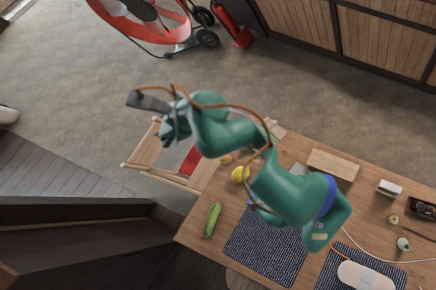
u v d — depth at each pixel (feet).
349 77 6.509
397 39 4.967
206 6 7.361
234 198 3.157
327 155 3.143
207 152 1.318
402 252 2.938
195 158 4.163
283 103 6.256
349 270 2.712
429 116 6.120
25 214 3.323
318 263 2.901
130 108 6.222
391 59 5.688
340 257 2.912
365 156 5.778
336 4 4.734
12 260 2.772
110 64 6.673
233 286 3.626
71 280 3.230
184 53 6.787
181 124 1.417
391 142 5.893
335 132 5.984
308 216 1.392
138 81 6.489
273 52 6.788
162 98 6.316
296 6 5.275
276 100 6.285
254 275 2.861
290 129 6.015
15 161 5.767
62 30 7.072
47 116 6.155
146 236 4.559
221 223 3.055
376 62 6.057
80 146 5.885
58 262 3.031
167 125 1.500
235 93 6.358
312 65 6.640
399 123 6.059
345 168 3.085
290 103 6.255
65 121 6.107
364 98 6.296
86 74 6.568
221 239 2.993
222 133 1.361
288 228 3.023
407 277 2.849
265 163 1.420
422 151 5.815
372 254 2.931
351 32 5.351
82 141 5.928
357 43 5.637
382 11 4.431
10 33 7.042
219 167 3.295
